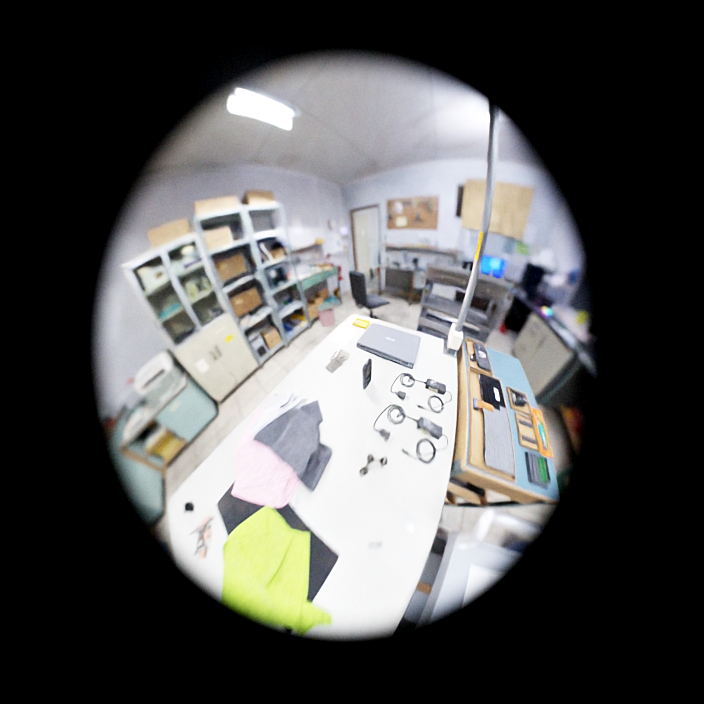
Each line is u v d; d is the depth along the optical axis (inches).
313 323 104.03
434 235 81.38
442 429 13.35
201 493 9.01
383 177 76.58
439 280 35.31
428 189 64.78
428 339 28.03
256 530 7.58
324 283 121.26
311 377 24.60
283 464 12.66
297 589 4.03
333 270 101.48
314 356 28.97
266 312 66.96
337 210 104.87
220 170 30.63
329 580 4.92
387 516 8.85
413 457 12.54
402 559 5.64
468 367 18.09
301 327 92.10
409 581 4.06
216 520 7.28
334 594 3.98
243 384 63.70
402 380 21.12
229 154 27.21
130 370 20.44
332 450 14.90
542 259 31.01
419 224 83.32
